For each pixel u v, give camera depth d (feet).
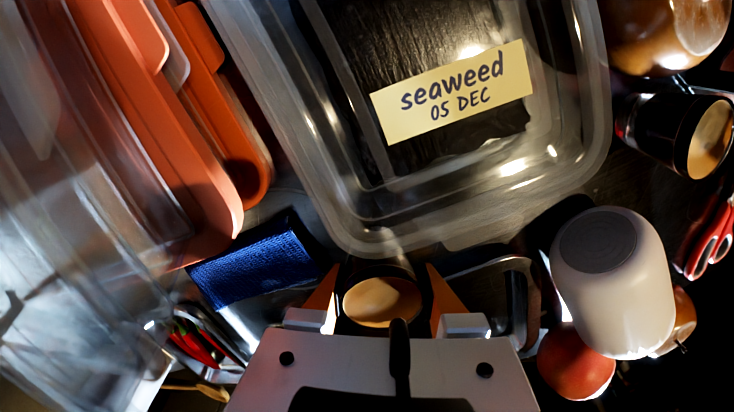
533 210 0.507
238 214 0.415
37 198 0.500
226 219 0.403
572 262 0.402
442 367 0.249
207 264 0.711
